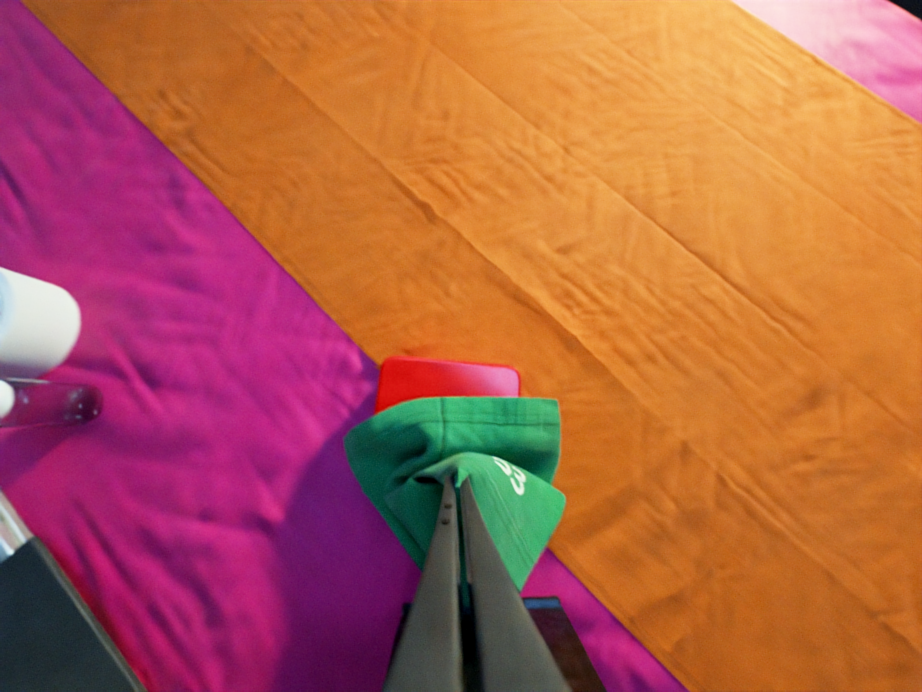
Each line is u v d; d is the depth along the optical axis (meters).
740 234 0.349
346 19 0.403
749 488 0.300
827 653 0.275
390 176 0.361
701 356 0.323
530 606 0.274
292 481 0.301
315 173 0.362
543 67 0.390
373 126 0.374
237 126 0.374
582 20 0.403
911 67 0.391
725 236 0.348
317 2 0.408
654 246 0.346
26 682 0.249
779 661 0.274
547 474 0.298
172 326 0.329
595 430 0.310
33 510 0.297
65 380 0.319
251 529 0.294
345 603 0.282
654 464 0.304
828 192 0.358
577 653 0.219
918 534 0.293
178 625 0.279
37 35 0.398
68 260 0.343
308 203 0.355
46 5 0.406
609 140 0.371
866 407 0.314
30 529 0.294
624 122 0.375
